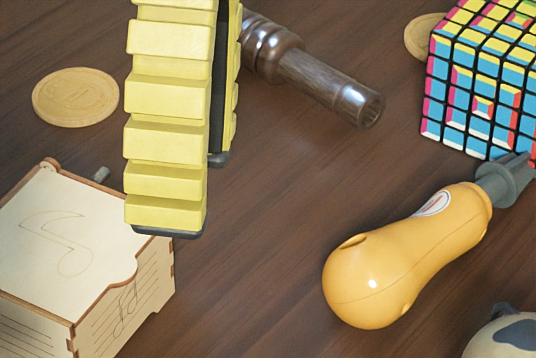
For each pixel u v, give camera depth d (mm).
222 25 423
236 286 581
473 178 635
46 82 682
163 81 374
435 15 729
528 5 633
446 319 567
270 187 629
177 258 594
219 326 564
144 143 379
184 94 372
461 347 555
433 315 569
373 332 561
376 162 643
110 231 540
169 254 560
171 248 561
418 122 666
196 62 376
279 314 569
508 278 585
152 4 369
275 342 557
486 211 585
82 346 514
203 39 368
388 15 735
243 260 593
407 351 554
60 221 544
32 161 642
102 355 533
